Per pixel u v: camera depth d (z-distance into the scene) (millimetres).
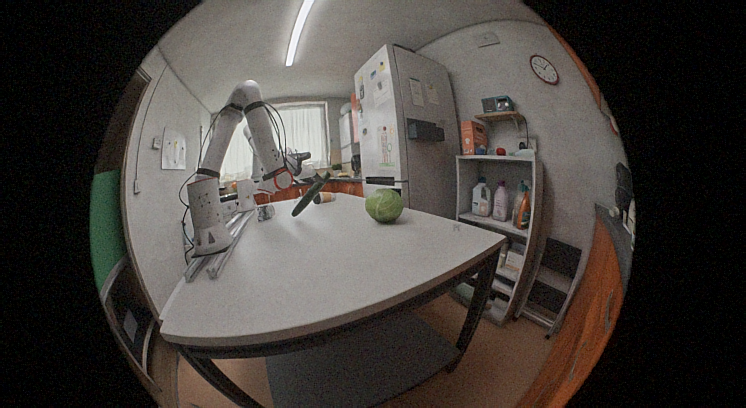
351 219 808
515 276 783
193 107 1170
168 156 871
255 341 211
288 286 337
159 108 454
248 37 643
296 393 462
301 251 505
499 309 944
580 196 424
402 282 332
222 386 194
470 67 868
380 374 571
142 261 469
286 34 816
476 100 977
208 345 173
